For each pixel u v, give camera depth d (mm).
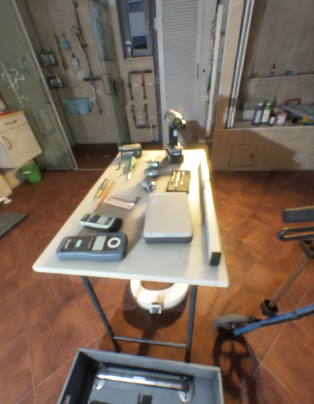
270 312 760
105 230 545
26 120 2245
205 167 740
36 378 869
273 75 2624
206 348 917
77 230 564
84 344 965
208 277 411
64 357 927
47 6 2518
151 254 473
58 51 2819
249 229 1540
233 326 885
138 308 1092
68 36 2691
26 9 2530
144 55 2743
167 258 459
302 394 770
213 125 2197
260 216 1657
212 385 785
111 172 873
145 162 939
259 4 2265
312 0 2192
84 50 2679
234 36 1602
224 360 875
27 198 2182
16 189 2380
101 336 989
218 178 2251
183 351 913
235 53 1670
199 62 2339
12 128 2077
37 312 1114
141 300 1033
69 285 1242
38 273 1335
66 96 3207
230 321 845
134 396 775
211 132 2351
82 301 1149
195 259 451
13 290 1241
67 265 463
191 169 841
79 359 767
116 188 750
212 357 887
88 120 3419
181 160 893
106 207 650
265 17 2326
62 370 886
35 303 1159
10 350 967
